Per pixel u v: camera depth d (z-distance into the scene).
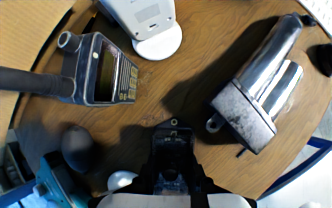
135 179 0.103
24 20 0.102
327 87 0.128
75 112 0.194
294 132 0.139
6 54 0.106
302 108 0.138
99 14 0.196
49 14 0.123
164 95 0.172
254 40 0.155
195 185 0.103
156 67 0.175
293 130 0.140
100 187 0.183
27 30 0.113
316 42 0.133
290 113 0.142
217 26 0.164
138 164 0.174
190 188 0.115
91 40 0.080
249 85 0.115
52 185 0.155
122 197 0.066
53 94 0.065
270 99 0.116
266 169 0.144
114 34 0.188
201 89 0.165
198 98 0.165
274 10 0.149
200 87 0.165
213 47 0.164
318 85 0.132
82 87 0.079
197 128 0.164
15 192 0.583
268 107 0.115
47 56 0.203
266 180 0.143
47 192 0.158
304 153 0.711
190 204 0.061
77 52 0.081
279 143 0.143
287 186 0.204
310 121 0.134
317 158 0.201
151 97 0.174
